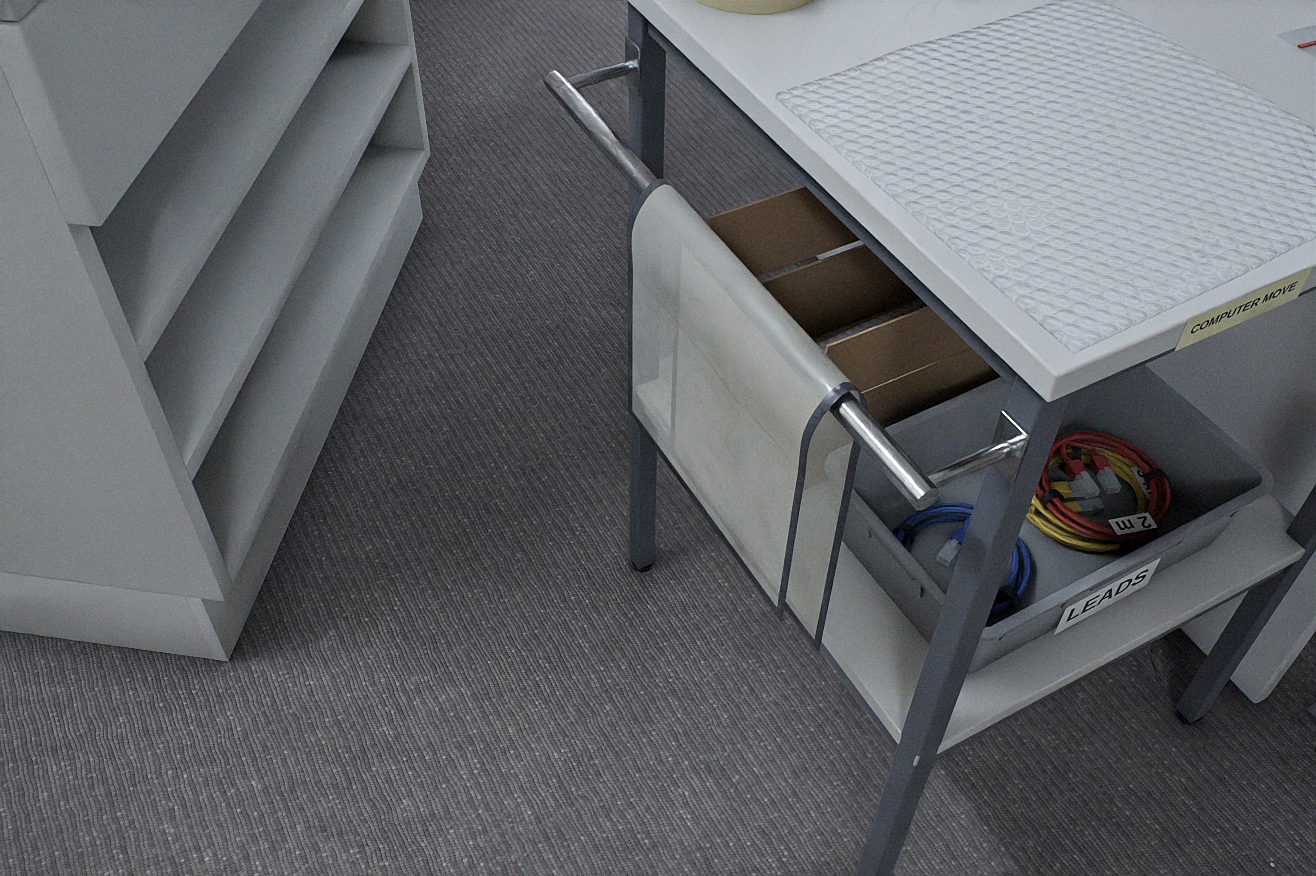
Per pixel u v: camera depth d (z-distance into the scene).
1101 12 0.834
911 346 1.002
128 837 1.175
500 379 1.594
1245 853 1.180
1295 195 0.700
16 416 1.049
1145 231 0.674
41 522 1.162
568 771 1.227
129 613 1.262
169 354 1.197
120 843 1.171
